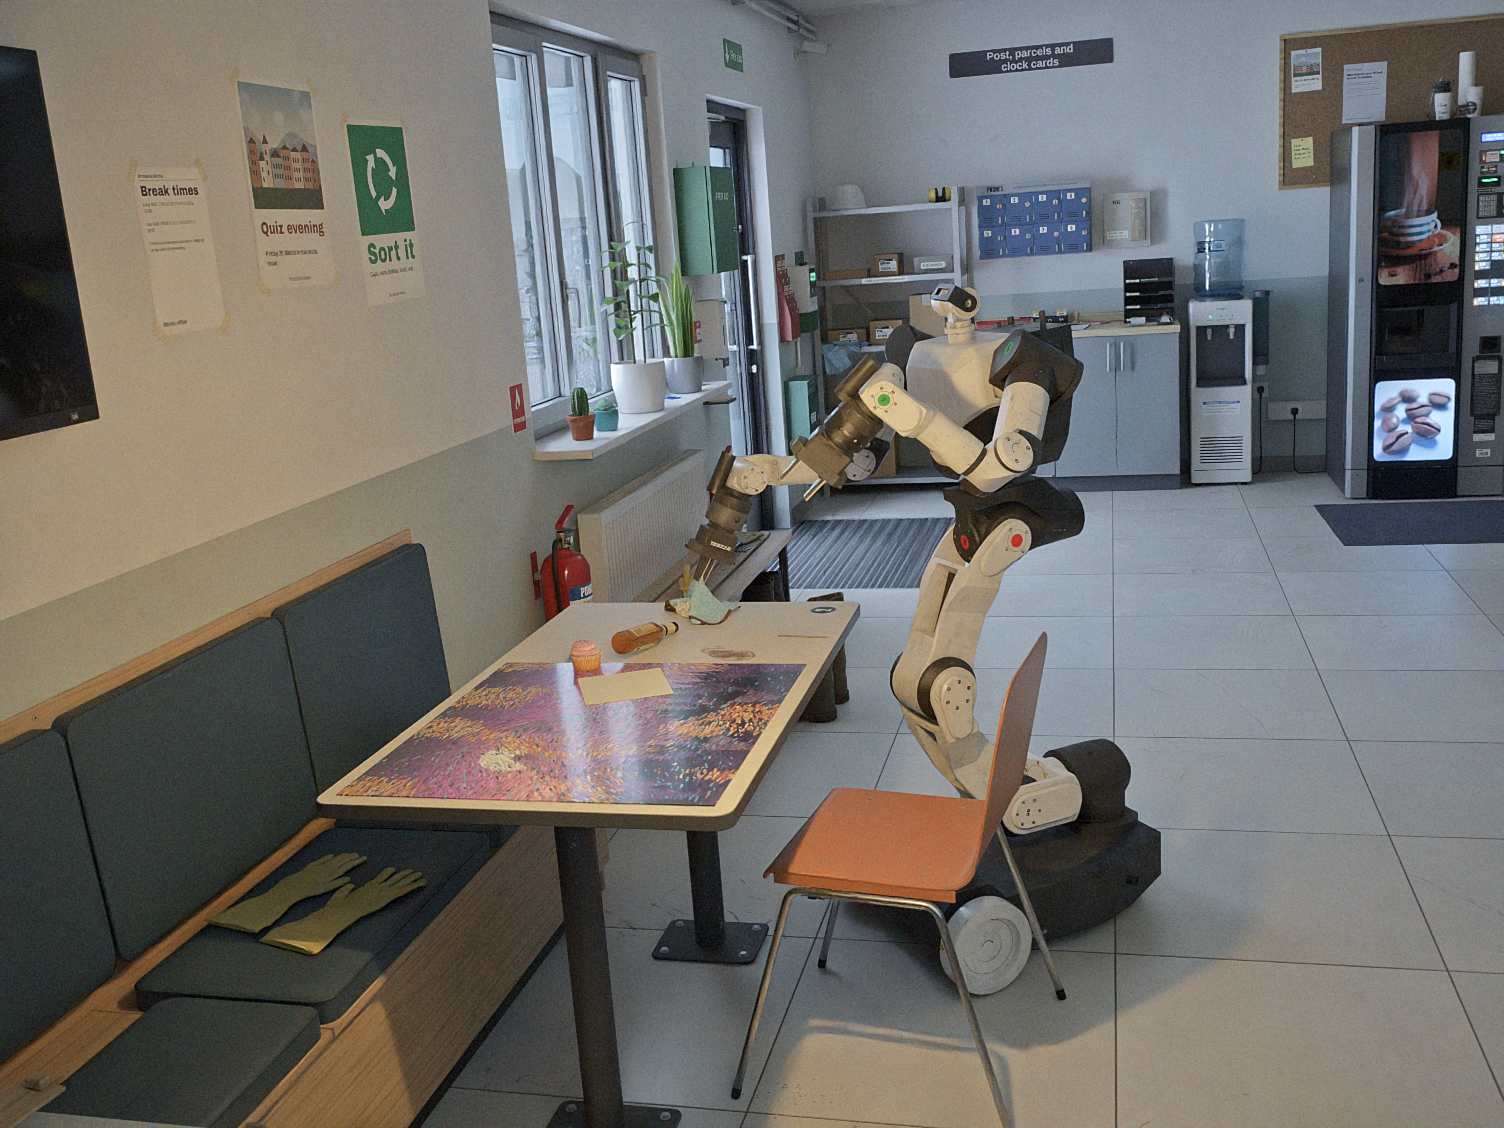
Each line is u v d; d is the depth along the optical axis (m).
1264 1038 2.764
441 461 3.691
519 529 4.166
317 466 3.117
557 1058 2.874
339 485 3.204
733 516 3.188
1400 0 7.475
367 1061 2.418
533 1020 3.020
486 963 2.876
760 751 2.388
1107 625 5.488
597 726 2.559
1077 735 4.392
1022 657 5.180
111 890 2.362
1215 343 7.829
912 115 8.187
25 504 2.280
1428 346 7.061
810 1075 2.754
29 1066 2.233
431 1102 2.724
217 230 2.782
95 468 2.438
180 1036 2.190
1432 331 7.041
